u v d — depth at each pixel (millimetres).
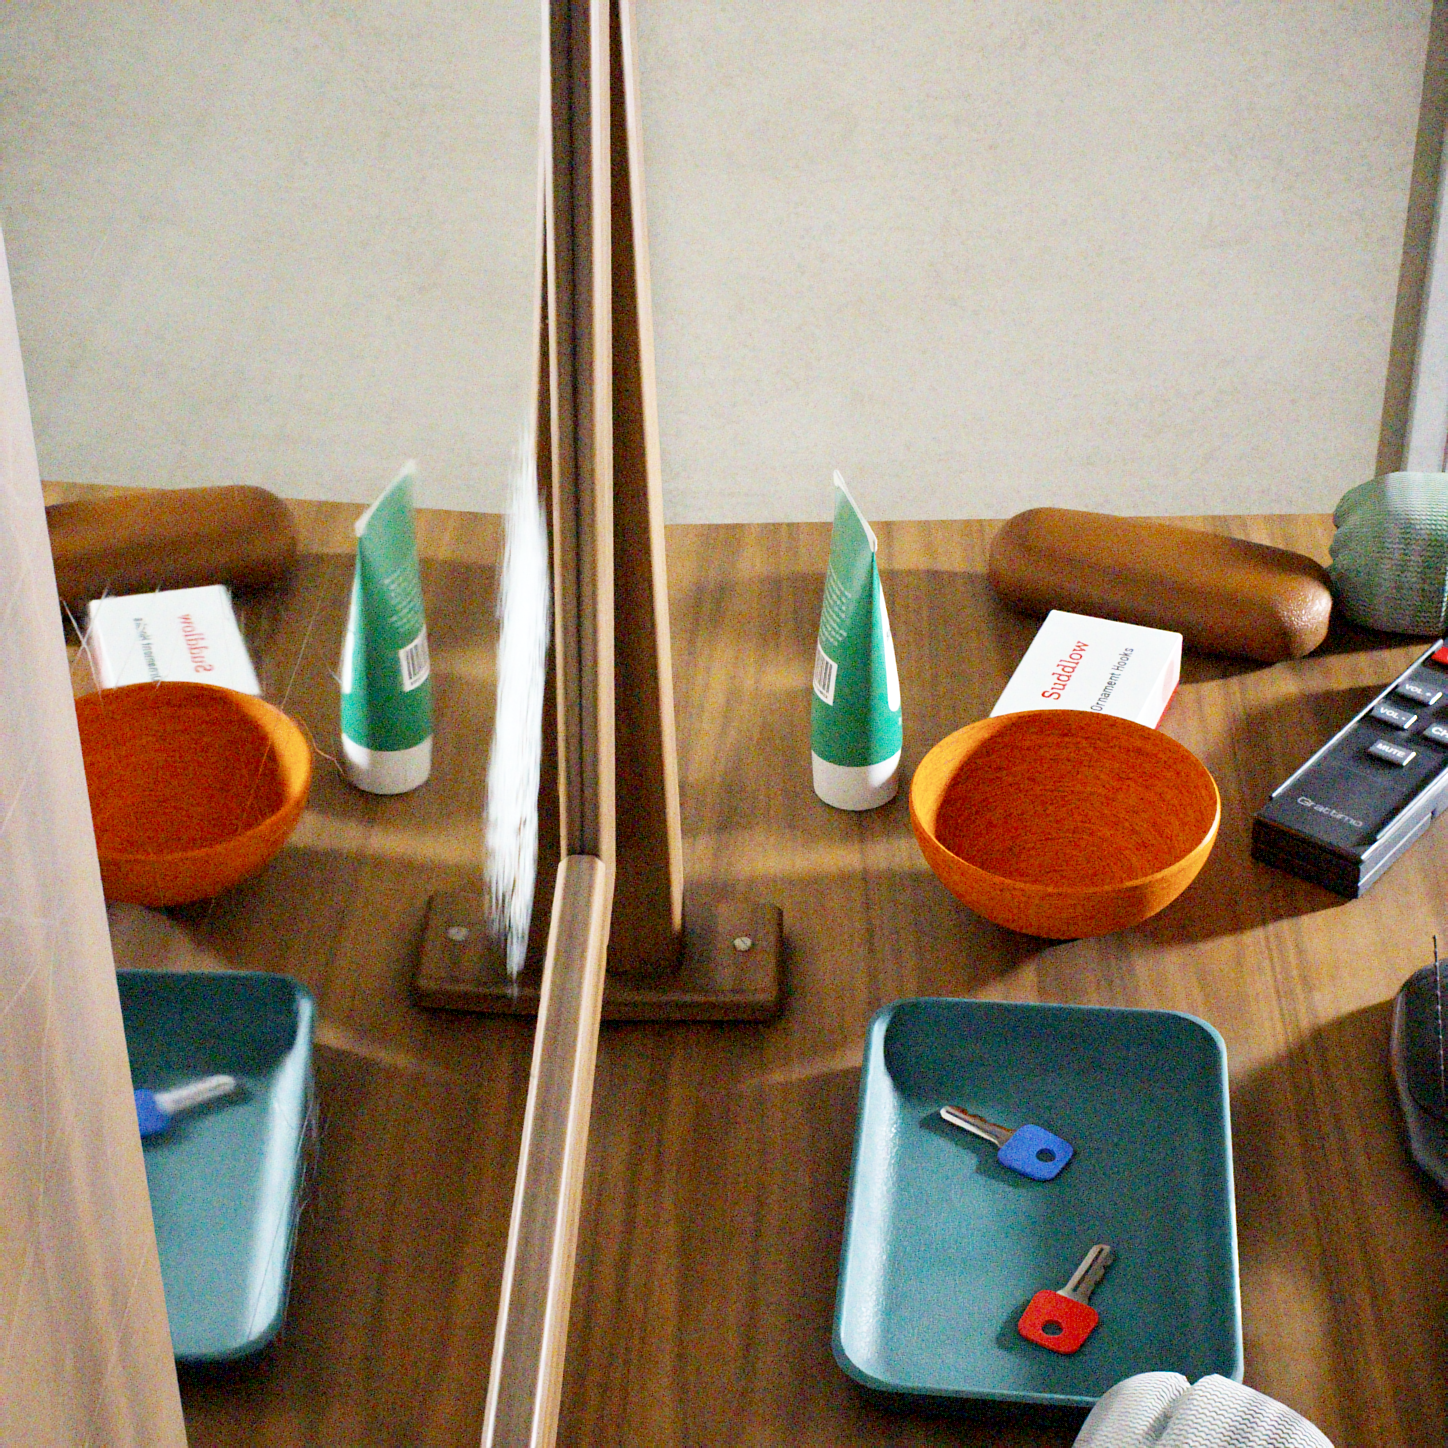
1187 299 1717
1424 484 1184
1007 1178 920
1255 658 1173
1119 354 1743
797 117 1661
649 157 1683
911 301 1730
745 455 1804
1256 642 1165
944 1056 972
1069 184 1676
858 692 1069
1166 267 1705
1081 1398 815
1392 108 1634
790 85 1649
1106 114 1647
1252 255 1696
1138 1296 872
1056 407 1768
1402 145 1647
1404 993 974
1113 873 1049
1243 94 1634
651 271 1729
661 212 1704
